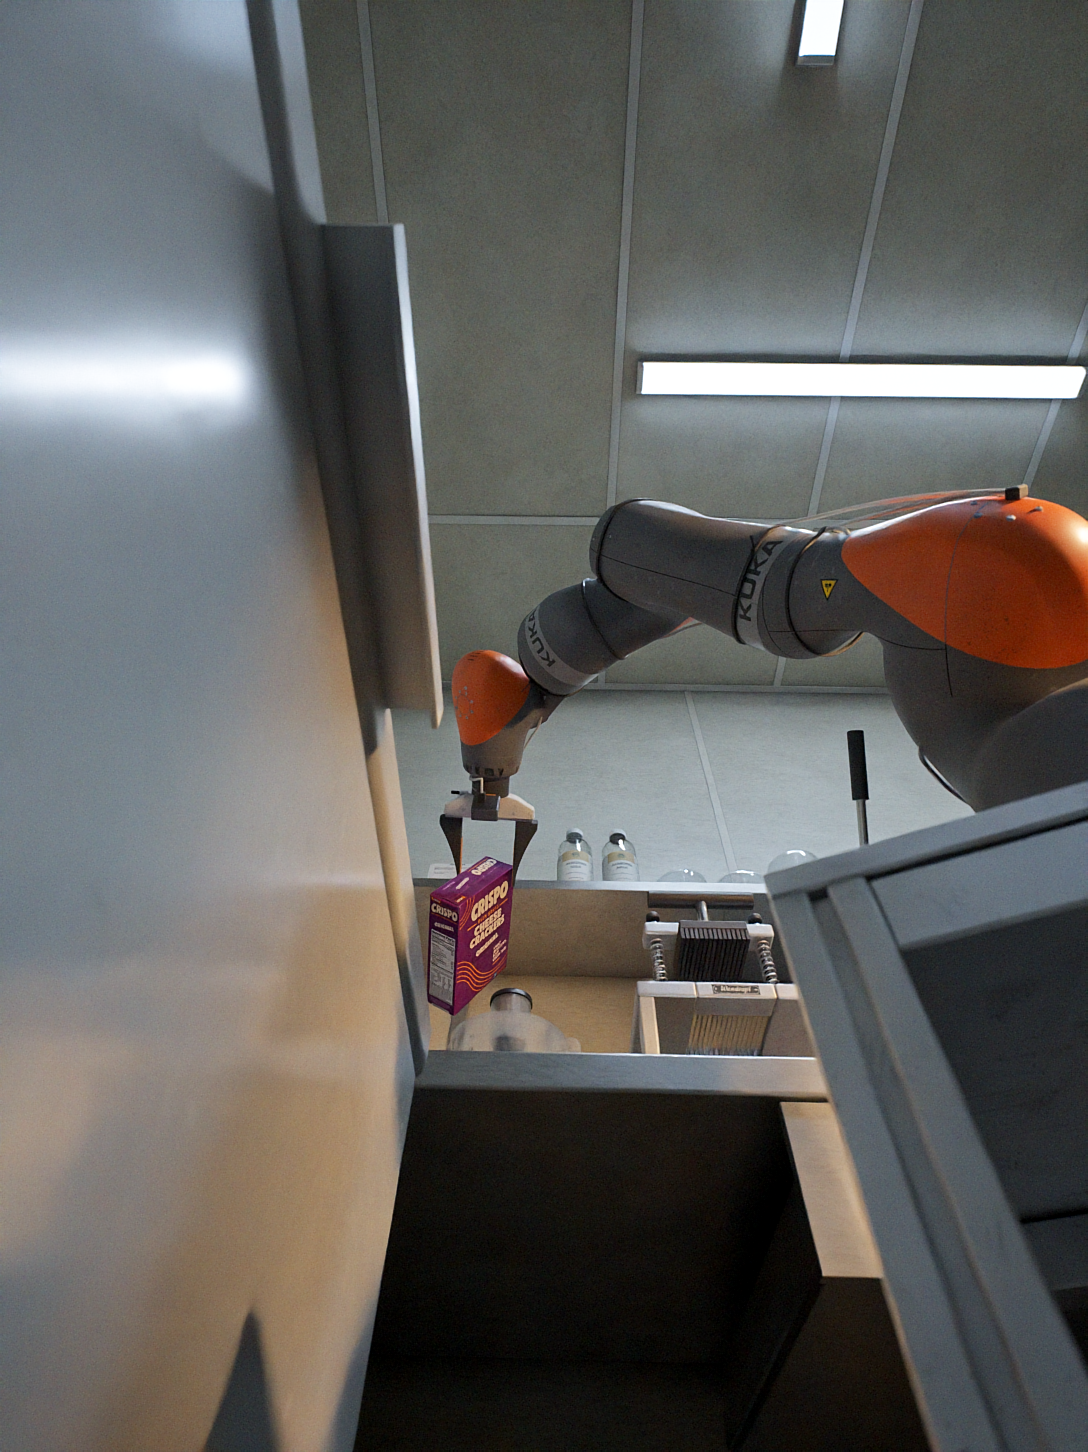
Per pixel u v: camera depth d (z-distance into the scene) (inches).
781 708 101.26
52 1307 6.35
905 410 84.08
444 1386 43.09
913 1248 8.42
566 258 76.58
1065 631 22.65
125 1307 7.45
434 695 16.60
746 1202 32.80
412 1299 39.36
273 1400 11.55
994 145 70.80
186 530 8.40
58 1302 6.42
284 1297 11.96
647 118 70.19
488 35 67.13
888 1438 34.62
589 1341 42.14
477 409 84.90
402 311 12.49
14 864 5.81
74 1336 6.65
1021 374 79.77
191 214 8.39
